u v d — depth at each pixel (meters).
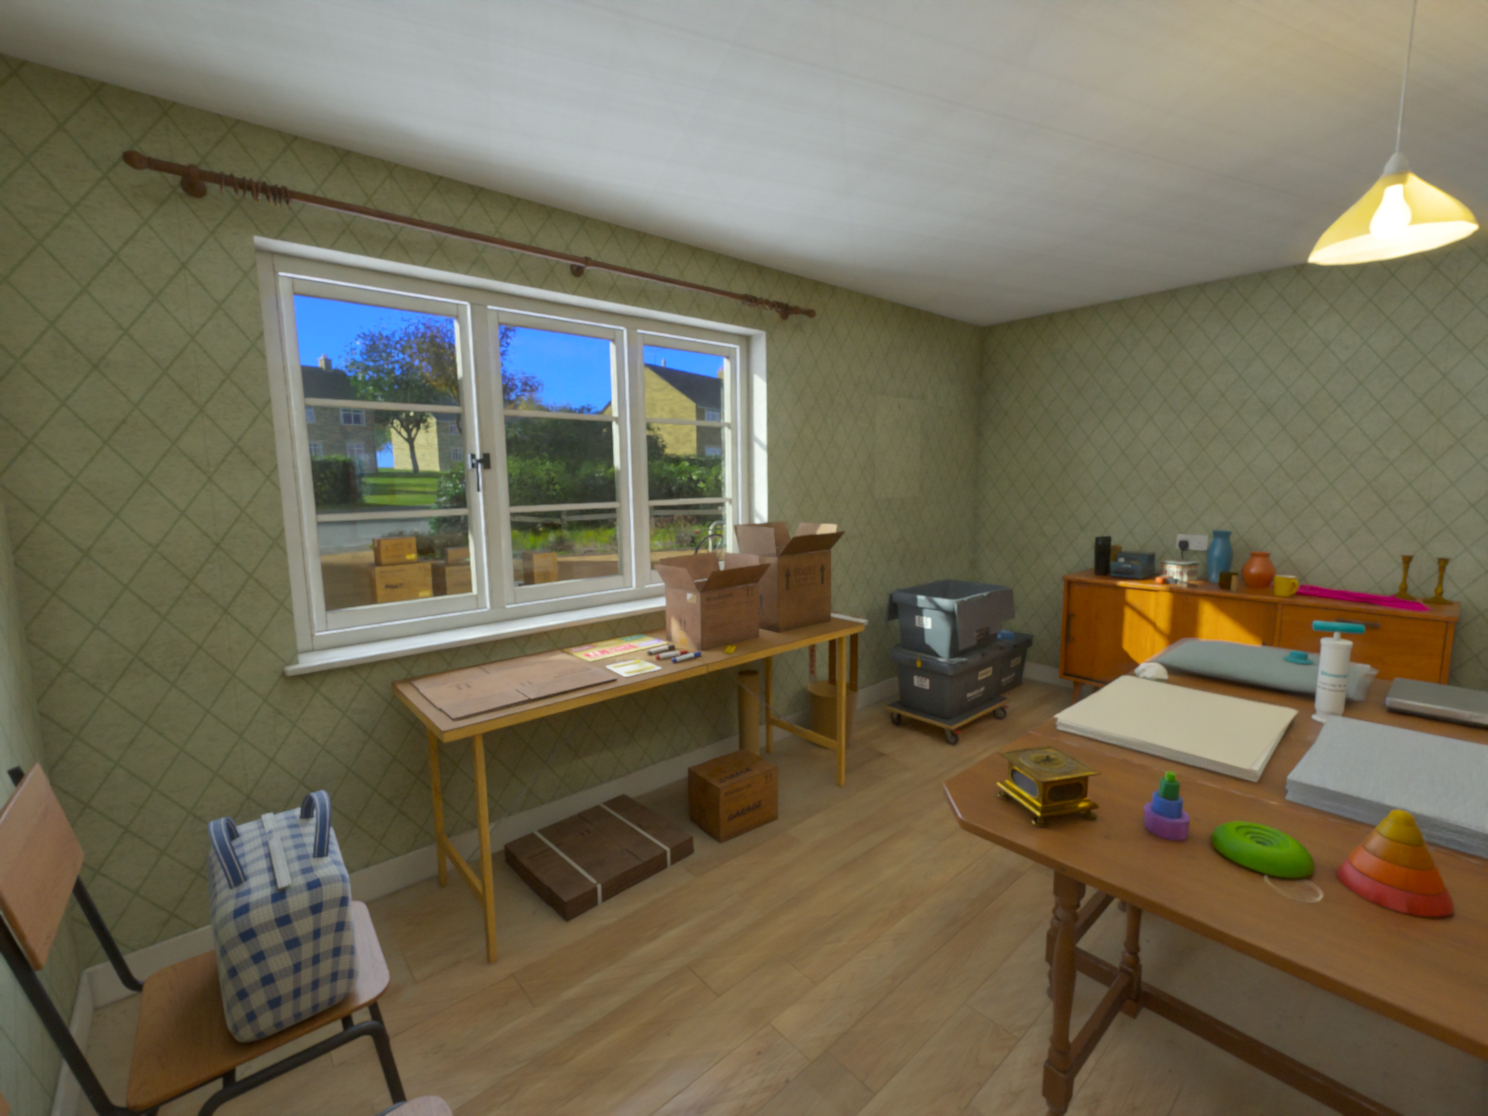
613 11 1.368
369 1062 1.549
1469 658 2.829
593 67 1.553
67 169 1.555
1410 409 2.893
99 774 1.688
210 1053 1.073
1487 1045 0.725
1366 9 1.394
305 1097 1.463
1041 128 1.858
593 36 1.444
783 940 1.936
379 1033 1.161
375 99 1.670
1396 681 1.826
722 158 2.006
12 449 1.537
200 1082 1.029
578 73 1.575
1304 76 1.629
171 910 1.811
